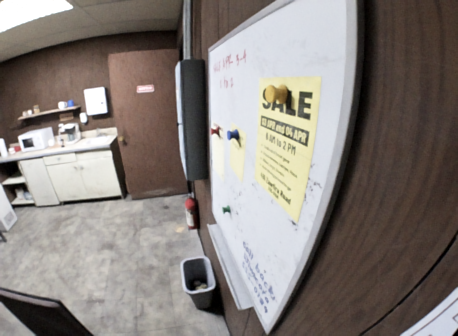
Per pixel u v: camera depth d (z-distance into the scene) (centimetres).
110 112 249.0
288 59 22.7
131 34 216.9
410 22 8.0
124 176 277.5
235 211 53.9
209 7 59.2
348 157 17.1
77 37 182.7
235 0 37.1
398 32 9.3
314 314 22.1
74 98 222.3
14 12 67.2
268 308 36.3
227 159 55.9
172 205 247.6
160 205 246.3
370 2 10.6
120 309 109.4
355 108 14.9
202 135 89.5
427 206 9.2
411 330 7.7
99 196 236.9
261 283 39.6
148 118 219.4
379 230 13.6
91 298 111.9
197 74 78.0
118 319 101.1
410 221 10.6
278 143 28.3
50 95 206.2
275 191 30.7
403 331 8.5
